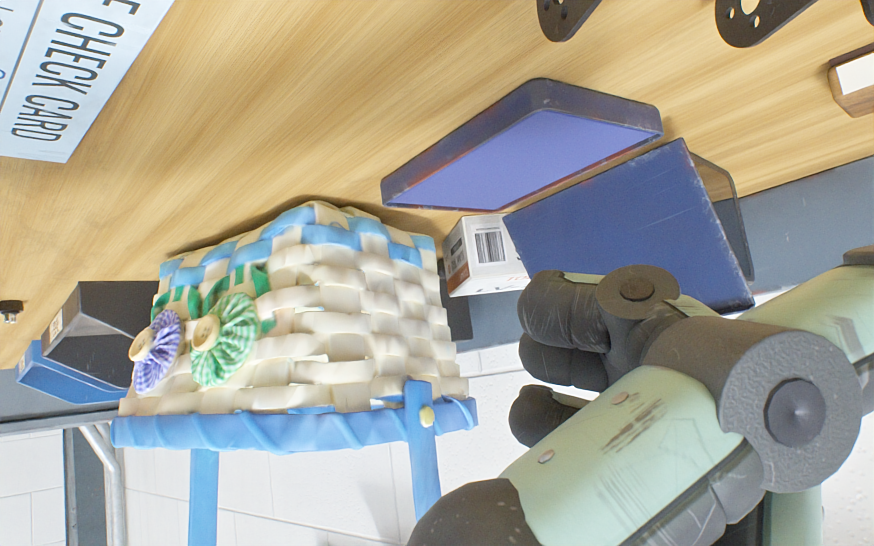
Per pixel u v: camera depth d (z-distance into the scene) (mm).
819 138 328
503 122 225
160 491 1691
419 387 297
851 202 382
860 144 349
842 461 63
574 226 311
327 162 267
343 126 234
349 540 906
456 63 199
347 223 312
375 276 311
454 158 249
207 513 400
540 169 279
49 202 267
